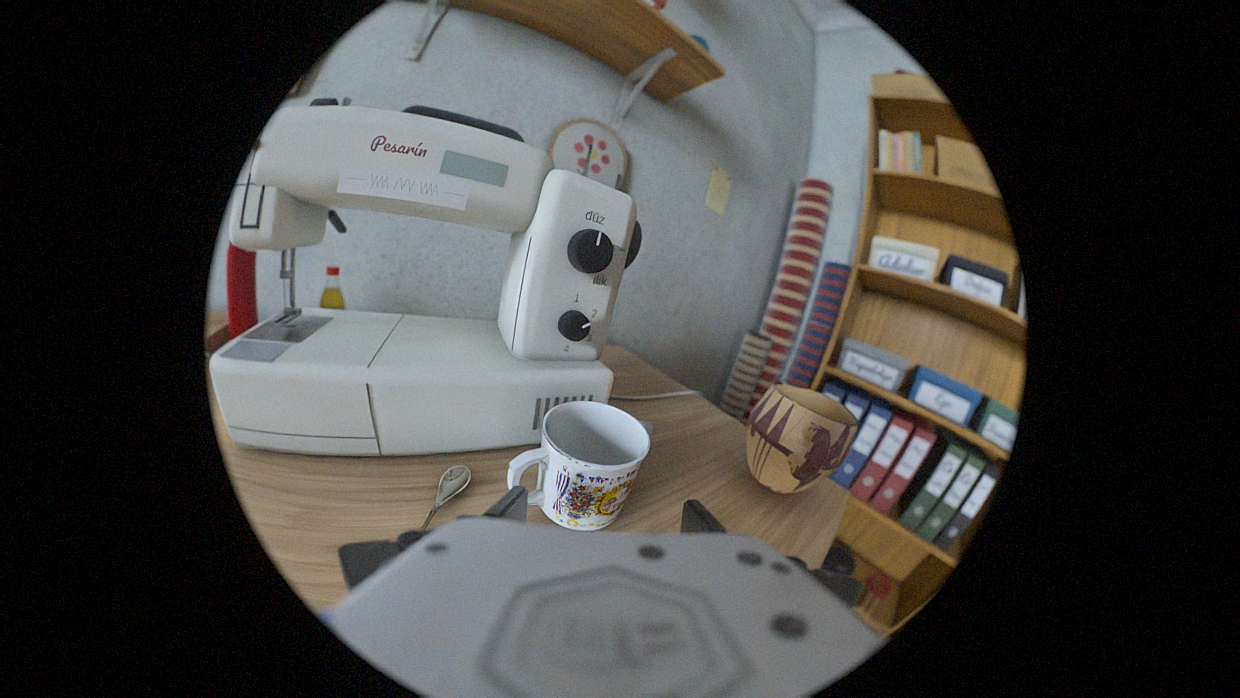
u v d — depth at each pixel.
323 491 0.104
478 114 0.349
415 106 0.152
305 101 0.147
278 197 0.080
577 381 0.235
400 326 0.221
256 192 0.064
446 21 0.219
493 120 0.368
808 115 0.900
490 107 0.354
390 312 0.393
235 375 0.067
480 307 0.490
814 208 0.862
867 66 0.563
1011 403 0.264
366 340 0.171
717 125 0.637
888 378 0.587
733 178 0.748
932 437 0.431
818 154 0.946
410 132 0.121
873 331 0.802
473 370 0.186
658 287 0.730
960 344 0.493
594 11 0.258
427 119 0.127
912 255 0.518
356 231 0.312
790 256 0.960
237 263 0.120
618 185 0.237
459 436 0.187
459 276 0.447
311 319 0.164
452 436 0.184
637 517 0.187
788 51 0.678
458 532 0.050
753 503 0.219
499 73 0.330
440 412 0.173
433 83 0.279
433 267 0.414
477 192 0.165
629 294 0.683
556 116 0.423
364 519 0.107
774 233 0.994
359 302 0.353
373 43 0.167
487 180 0.165
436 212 0.165
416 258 0.391
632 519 0.184
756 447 0.236
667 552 0.053
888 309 0.749
